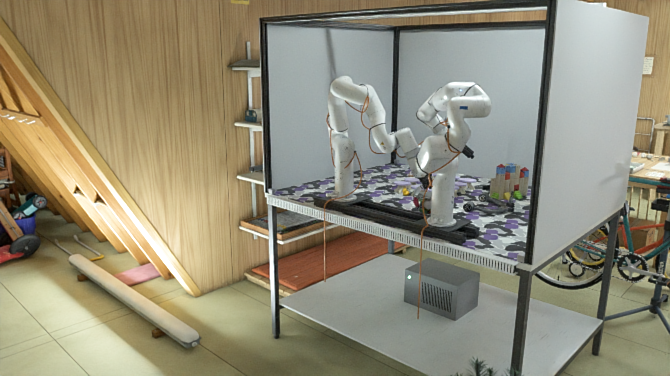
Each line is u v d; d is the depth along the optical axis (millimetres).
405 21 4883
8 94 3356
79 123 2938
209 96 3518
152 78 3206
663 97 6408
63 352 3005
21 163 4921
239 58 3637
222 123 3630
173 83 3313
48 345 3076
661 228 4099
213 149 3614
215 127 3595
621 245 4597
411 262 3739
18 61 2680
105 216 3972
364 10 2252
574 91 1938
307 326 3318
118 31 3005
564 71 1836
